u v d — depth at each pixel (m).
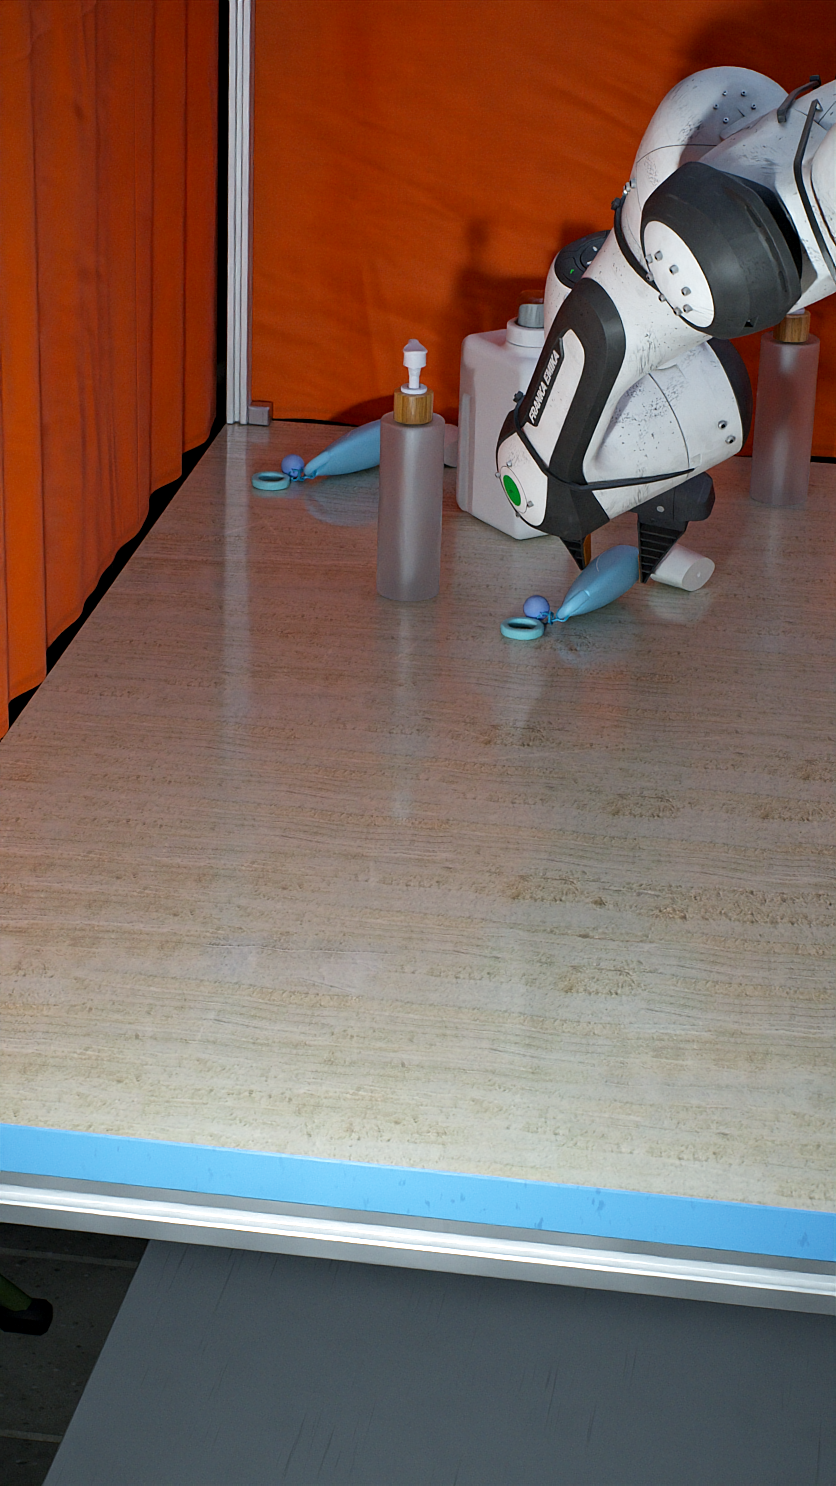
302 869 2.052
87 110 2.335
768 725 2.294
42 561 2.300
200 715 2.279
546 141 2.795
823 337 2.825
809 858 2.090
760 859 2.086
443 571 2.566
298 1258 2.817
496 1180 1.712
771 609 2.510
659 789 2.184
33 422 2.249
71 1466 2.530
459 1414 2.610
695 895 2.034
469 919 1.993
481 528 2.664
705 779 2.202
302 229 2.856
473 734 2.262
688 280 1.802
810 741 2.269
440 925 1.984
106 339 2.483
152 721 2.267
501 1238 1.737
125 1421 2.587
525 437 2.157
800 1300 1.723
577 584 2.460
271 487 2.734
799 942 1.977
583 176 2.803
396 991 1.902
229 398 2.895
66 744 2.225
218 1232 1.764
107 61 2.421
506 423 2.192
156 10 2.560
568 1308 2.758
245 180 2.813
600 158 2.793
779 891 2.043
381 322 2.868
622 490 2.182
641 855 2.086
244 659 2.380
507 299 2.856
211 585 2.521
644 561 2.477
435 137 2.797
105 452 2.511
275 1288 2.772
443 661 2.388
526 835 2.110
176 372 2.718
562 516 2.176
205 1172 1.738
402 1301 2.760
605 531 2.666
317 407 2.920
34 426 2.251
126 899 2.004
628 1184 1.707
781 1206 1.692
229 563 2.568
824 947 1.972
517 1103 1.784
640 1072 1.820
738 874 2.064
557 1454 2.564
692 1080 1.814
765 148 1.797
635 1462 2.557
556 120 2.787
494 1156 1.730
